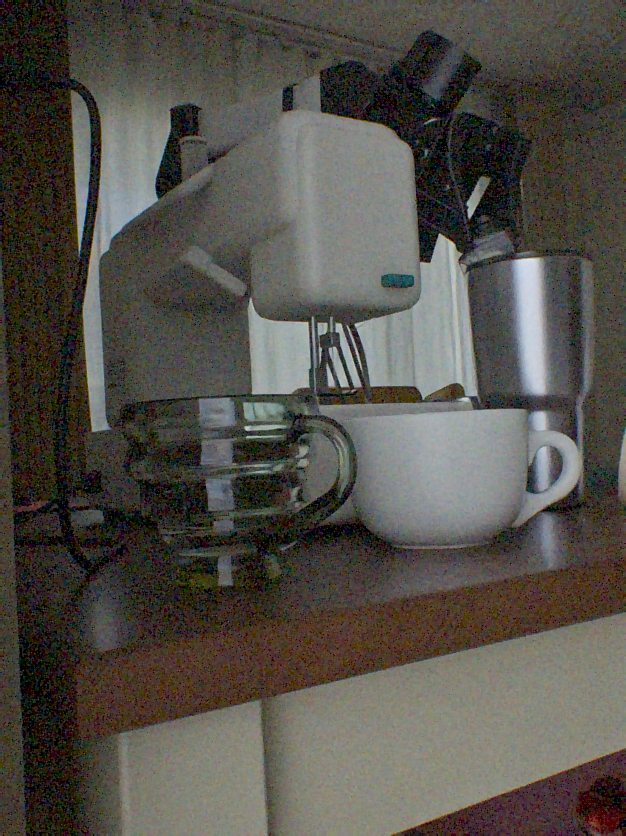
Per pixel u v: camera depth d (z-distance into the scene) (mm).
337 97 904
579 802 725
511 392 628
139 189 3289
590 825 700
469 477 426
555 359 618
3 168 2826
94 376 3087
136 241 781
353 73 893
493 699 382
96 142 413
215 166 644
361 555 439
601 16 3630
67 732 387
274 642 283
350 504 545
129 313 782
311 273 550
